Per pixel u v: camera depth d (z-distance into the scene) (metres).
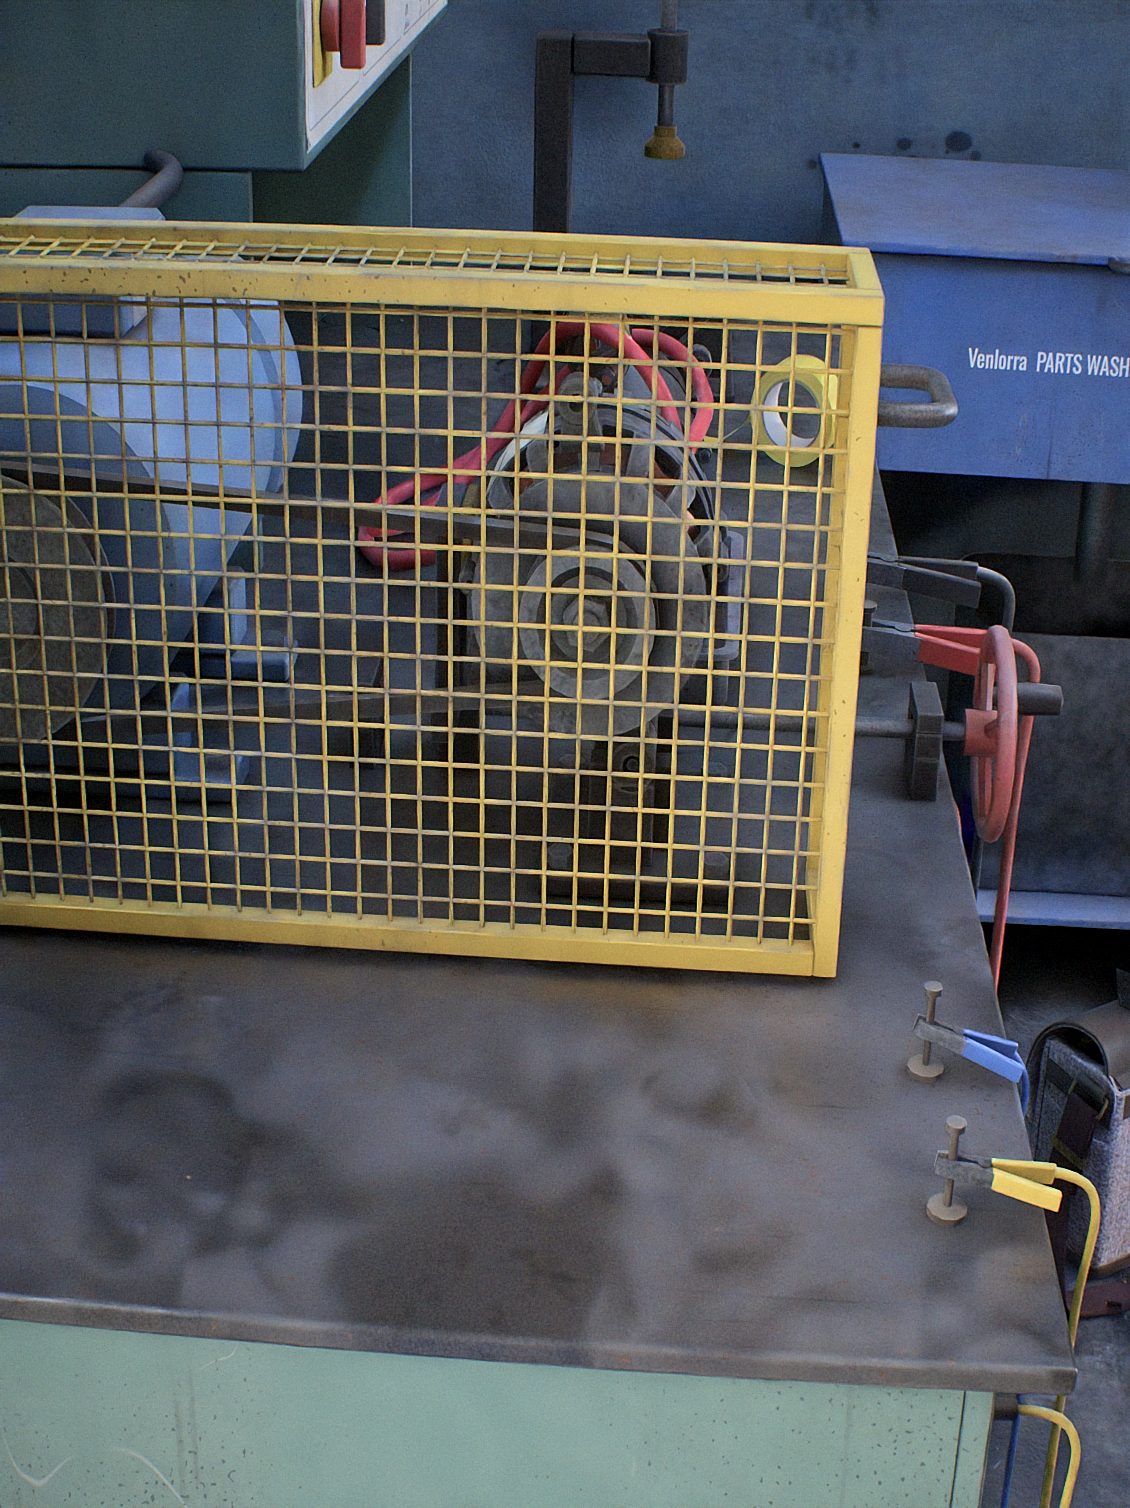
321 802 1.171
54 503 1.015
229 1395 0.823
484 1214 0.856
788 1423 0.809
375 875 1.101
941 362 2.312
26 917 1.033
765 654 1.370
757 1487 0.822
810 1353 0.787
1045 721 2.556
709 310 0.899
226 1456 0.835
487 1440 0.822
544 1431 0.818
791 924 1.011
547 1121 0.914
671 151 1.868
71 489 1.003
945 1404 0.801
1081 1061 2.178
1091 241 2.305
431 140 2.840
